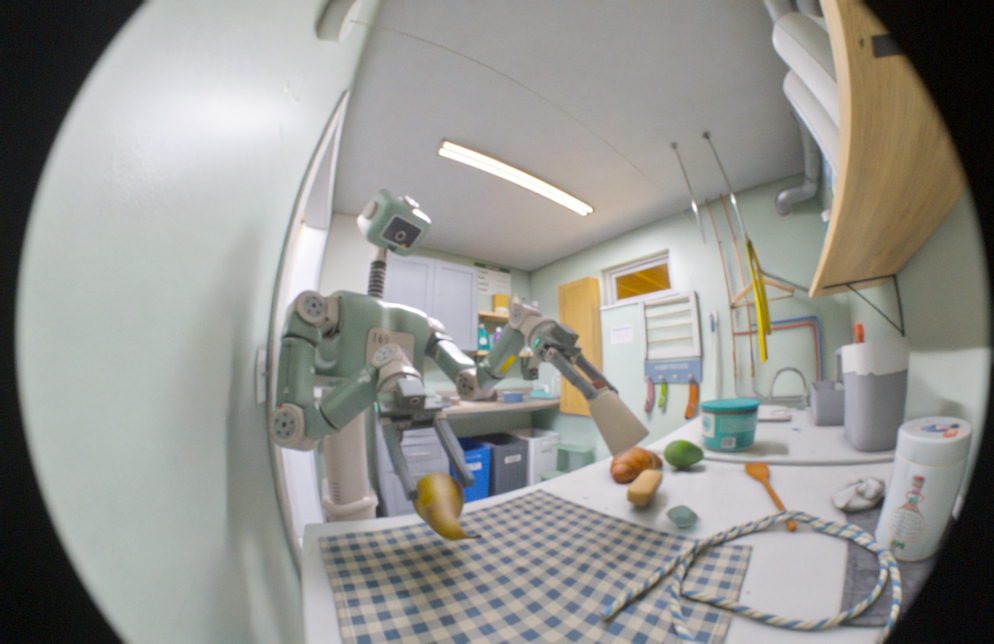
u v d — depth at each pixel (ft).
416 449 5.819
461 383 2.044
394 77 2.518
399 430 1.075
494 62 2.453
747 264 4.314
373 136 3.606
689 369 5.397
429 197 5.672
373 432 6.564
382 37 1.831
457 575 0.659
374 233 1.840
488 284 9.504
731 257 4.629
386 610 0.452
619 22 1.631
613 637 0.357
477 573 0.677
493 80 2.762
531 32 1.970
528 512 1.120
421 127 3.587
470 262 9.192
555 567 0.699
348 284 5.860
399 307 1.994
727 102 2.281
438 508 0.672
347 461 1.996
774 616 0.187
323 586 0.475
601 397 1.199
